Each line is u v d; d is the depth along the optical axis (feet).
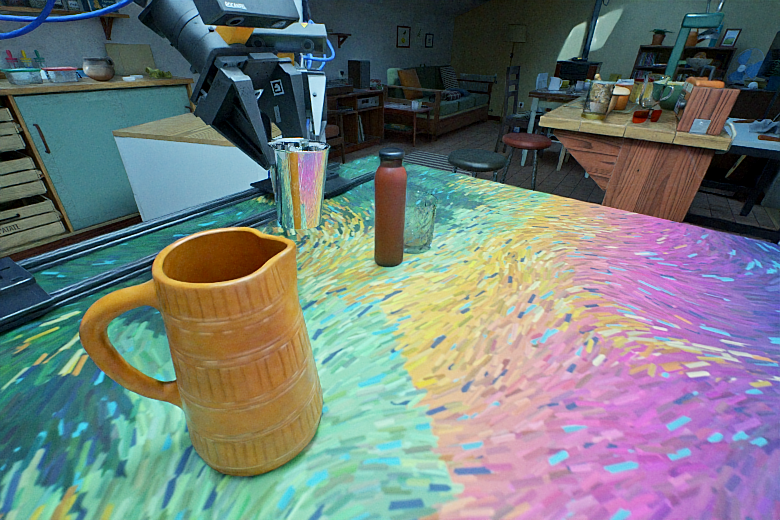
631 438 1.244
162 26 1.326
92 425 1.225
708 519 1.035
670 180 3.993
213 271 1.090
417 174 3.675
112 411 1.273
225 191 5.056
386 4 15.185
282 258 0.933
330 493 1.064
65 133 6.754
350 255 2.248
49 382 1.369
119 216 7.913
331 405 1.320
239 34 1.317
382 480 1.100
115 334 1.598
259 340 0.904
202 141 4.748
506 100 12.964
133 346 1.540
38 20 1.409
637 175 4.140
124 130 4.987
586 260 2.283
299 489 1.071
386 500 1.052
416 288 1.966
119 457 1.136
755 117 10.997
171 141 4.847
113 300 0.878
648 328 1.741
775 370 1.533
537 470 1.140
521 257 2.290
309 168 1.406
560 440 1.230
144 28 8.704
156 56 9.080
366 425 1.256
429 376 1.449
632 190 4.227
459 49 20.850
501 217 2.816
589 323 1.759
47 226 6.941
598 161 4.305
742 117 11.149
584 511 1.043
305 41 1.725
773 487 1.117
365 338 1.624
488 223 2.714
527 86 19.734
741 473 1.152
